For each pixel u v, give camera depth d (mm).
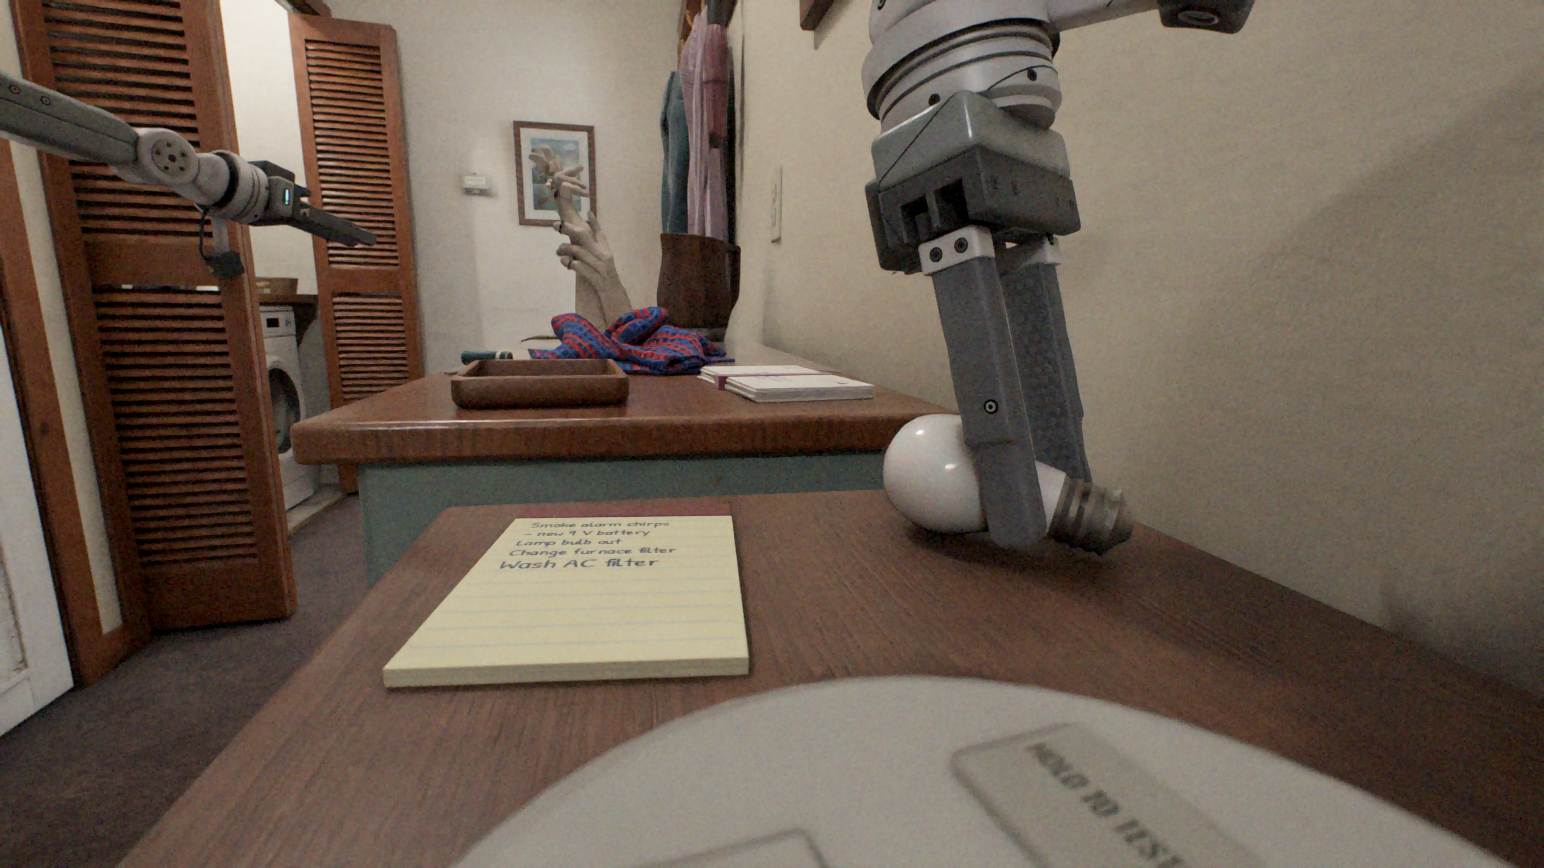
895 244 231
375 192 2886
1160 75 308
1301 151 244
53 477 1456
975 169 208
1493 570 192
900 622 193
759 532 267
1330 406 236
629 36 3141
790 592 212
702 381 589
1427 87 205
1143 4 209
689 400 472
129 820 1150
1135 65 323
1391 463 217
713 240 1123
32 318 1413
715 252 1129
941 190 220
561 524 257
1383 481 220
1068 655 176
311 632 1805
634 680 161
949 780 77
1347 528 231
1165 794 72
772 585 217
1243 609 205
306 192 746
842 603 204
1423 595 209
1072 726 84
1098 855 64
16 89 528
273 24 2863
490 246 3196
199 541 1764
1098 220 351
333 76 2765
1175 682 164
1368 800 75
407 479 392
